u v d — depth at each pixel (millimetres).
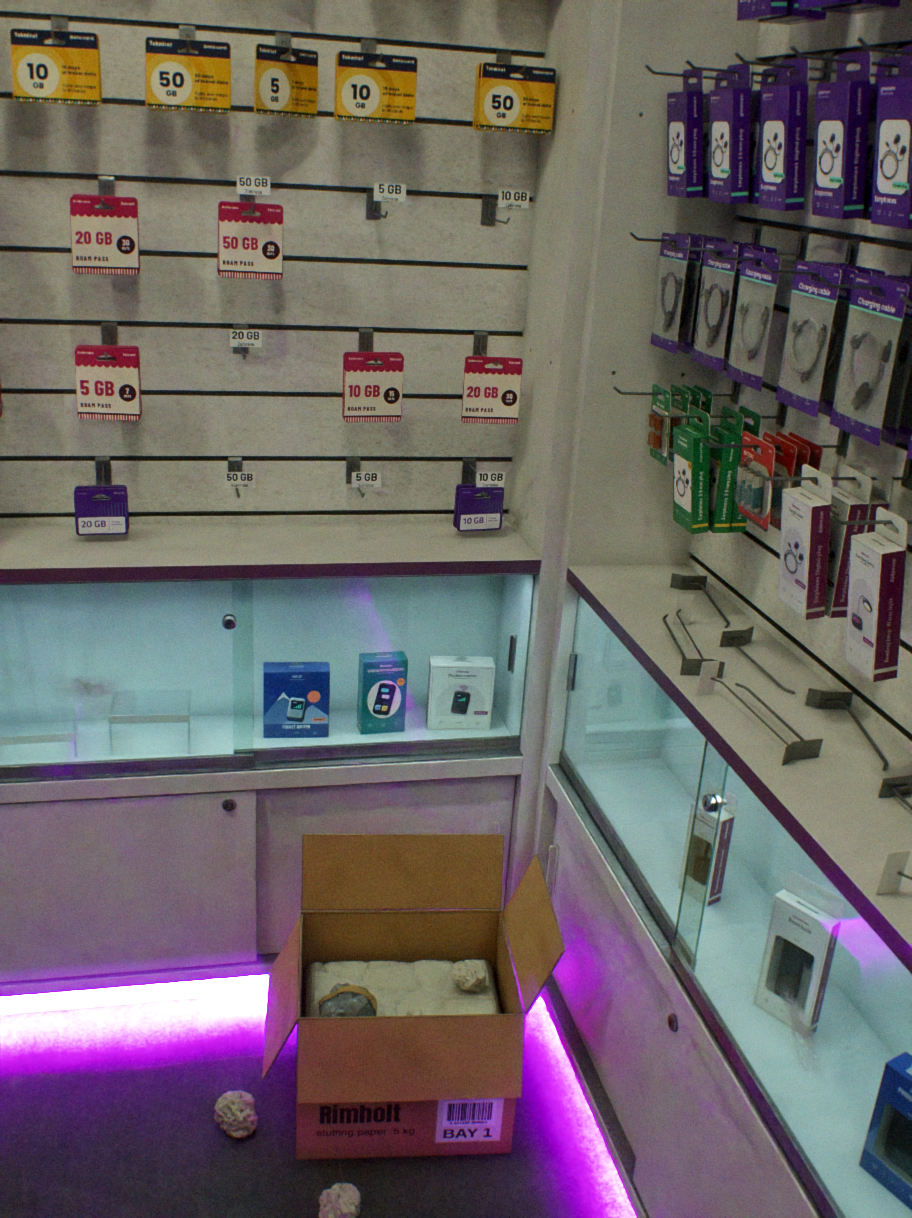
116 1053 2129
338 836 2072
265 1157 1931
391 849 2086
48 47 1685
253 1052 2155
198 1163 1909
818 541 1383
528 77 1847
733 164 1555
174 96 1745
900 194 1190
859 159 1291
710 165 1616
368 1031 1838
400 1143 1940
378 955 2129
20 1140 1926
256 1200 1849
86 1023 2195
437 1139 1944
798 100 1392
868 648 1268
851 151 1286
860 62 1272
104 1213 1806
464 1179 1914
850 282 1335
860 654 1288
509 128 1868
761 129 1464
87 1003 2233
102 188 1863
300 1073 1830
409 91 1818
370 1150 1939
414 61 1803
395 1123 1922
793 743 1383
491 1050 1862
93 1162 1896
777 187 1448
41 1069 2078
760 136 1470
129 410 1896
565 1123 2041
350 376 1956
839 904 1448
